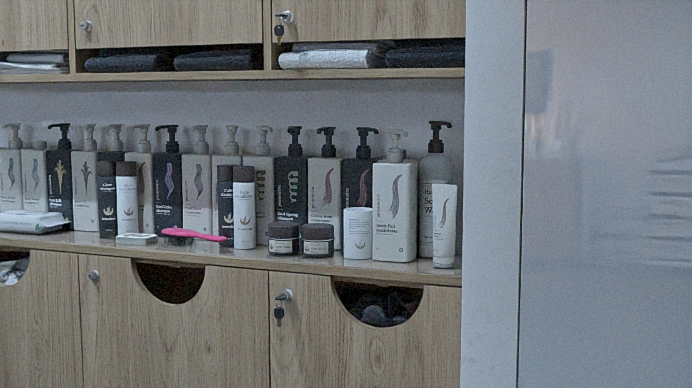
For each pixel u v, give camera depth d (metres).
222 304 1.925
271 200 2.031
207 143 2.163
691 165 1.175
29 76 2.080
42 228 2.197
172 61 2.004
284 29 1.796
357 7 1.727
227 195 2.014
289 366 1.875
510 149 1.271
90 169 2.231
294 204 2.006
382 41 1.764
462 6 1.642
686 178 1.180
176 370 1.996
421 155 1.944
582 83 1.220
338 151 2.024
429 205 1.866
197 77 1.892
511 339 1.303
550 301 1.274
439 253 1.770
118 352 2.058
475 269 1.313
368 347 1.794
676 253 1.196
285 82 2.058
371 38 1.722
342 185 1.956
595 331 1.253
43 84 2.350
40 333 2.151
